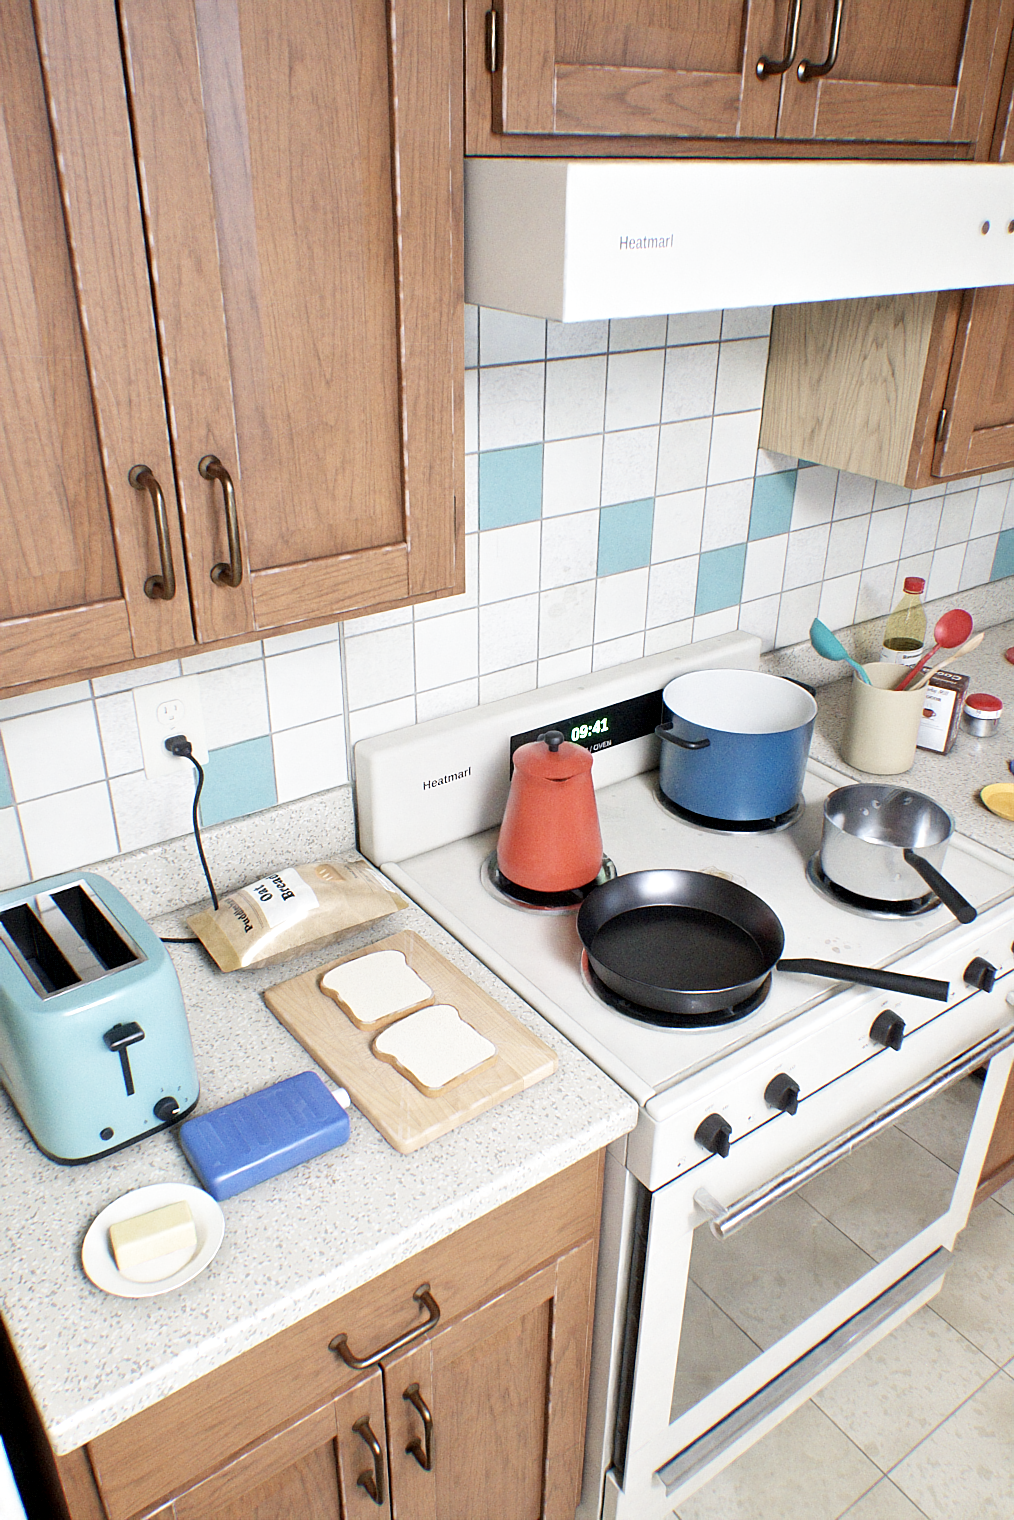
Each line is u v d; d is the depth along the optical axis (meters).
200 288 0.940
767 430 1.839
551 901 1.585
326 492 1.082
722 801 1.732
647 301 1.054
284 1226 1.094
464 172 1.064
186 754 1.408
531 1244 1.278
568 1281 1.357
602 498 1.707
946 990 1.297
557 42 1.049
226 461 1.011
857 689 1.863
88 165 0.858
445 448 1.138
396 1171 1.155
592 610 1.785
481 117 1.047
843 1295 1.742
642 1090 1.258
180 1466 1.072
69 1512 1.052
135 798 1.447
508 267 1.050
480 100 1.040
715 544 1.890
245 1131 1.151
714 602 1.944
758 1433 1.786
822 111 1.252
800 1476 1.806
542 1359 1.411
